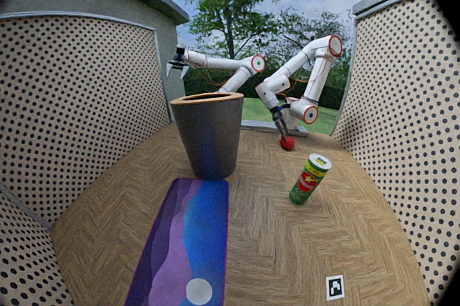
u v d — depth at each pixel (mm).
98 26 230
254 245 235
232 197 371
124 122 630
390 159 186
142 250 222
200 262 209
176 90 1980
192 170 499
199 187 416
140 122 766
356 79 350
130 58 524
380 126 241
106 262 165
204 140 315
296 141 644
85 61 271
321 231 217
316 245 191
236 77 627
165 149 672
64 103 246
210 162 371
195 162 394
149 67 705
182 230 282
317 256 167
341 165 414
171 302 123
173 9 976
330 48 270
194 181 443
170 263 203
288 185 382
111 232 247
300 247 202
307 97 467
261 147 613
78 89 295
